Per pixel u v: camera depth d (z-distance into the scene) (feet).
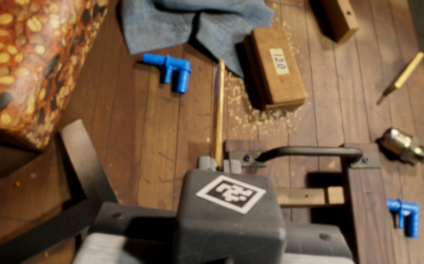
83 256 0.345
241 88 1.590
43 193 1.297
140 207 0.446
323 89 1.664
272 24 1.745
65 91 1.345
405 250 1.457
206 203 0.338
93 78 1.488
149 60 1.508
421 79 1.798
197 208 0.327
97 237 0.375
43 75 1.111
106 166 1.372
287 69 1.530
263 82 1.541
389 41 1.848
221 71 0.814
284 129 1.556
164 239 0.391
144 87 1.513
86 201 1.225
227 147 1.304
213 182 0.378
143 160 1.405
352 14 1.682
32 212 1.268
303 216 1.435
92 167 1.287
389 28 1.882
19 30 1.064
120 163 1.386
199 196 0.349
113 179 1.360
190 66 1.585
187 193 0.353
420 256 1.459
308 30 1.772
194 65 1.590
